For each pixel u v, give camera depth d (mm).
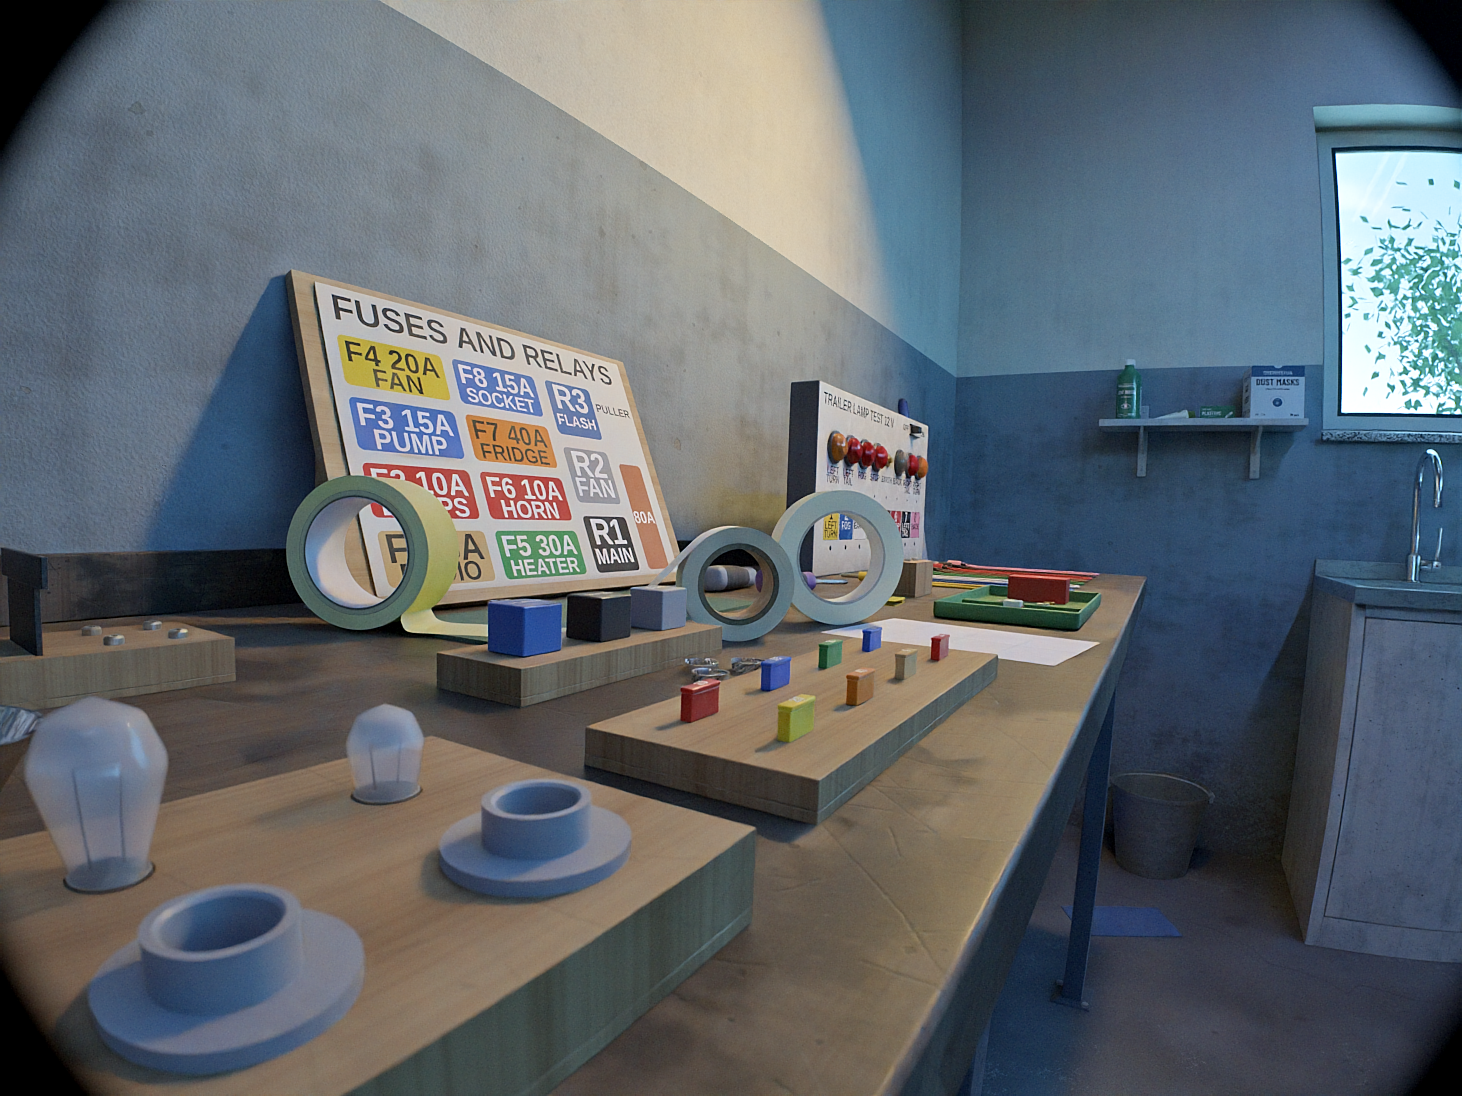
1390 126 1931
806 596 614
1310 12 1894
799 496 1115
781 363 1426
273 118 589
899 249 1969
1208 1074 1200
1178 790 2143
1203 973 1523
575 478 843
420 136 721
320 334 621
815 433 1098
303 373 603
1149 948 1638
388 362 672
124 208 497
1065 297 2336
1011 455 2444
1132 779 2199
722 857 147
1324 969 1493
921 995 134
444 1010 93
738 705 292
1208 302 2125
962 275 2501
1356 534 1953
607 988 117
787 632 573
